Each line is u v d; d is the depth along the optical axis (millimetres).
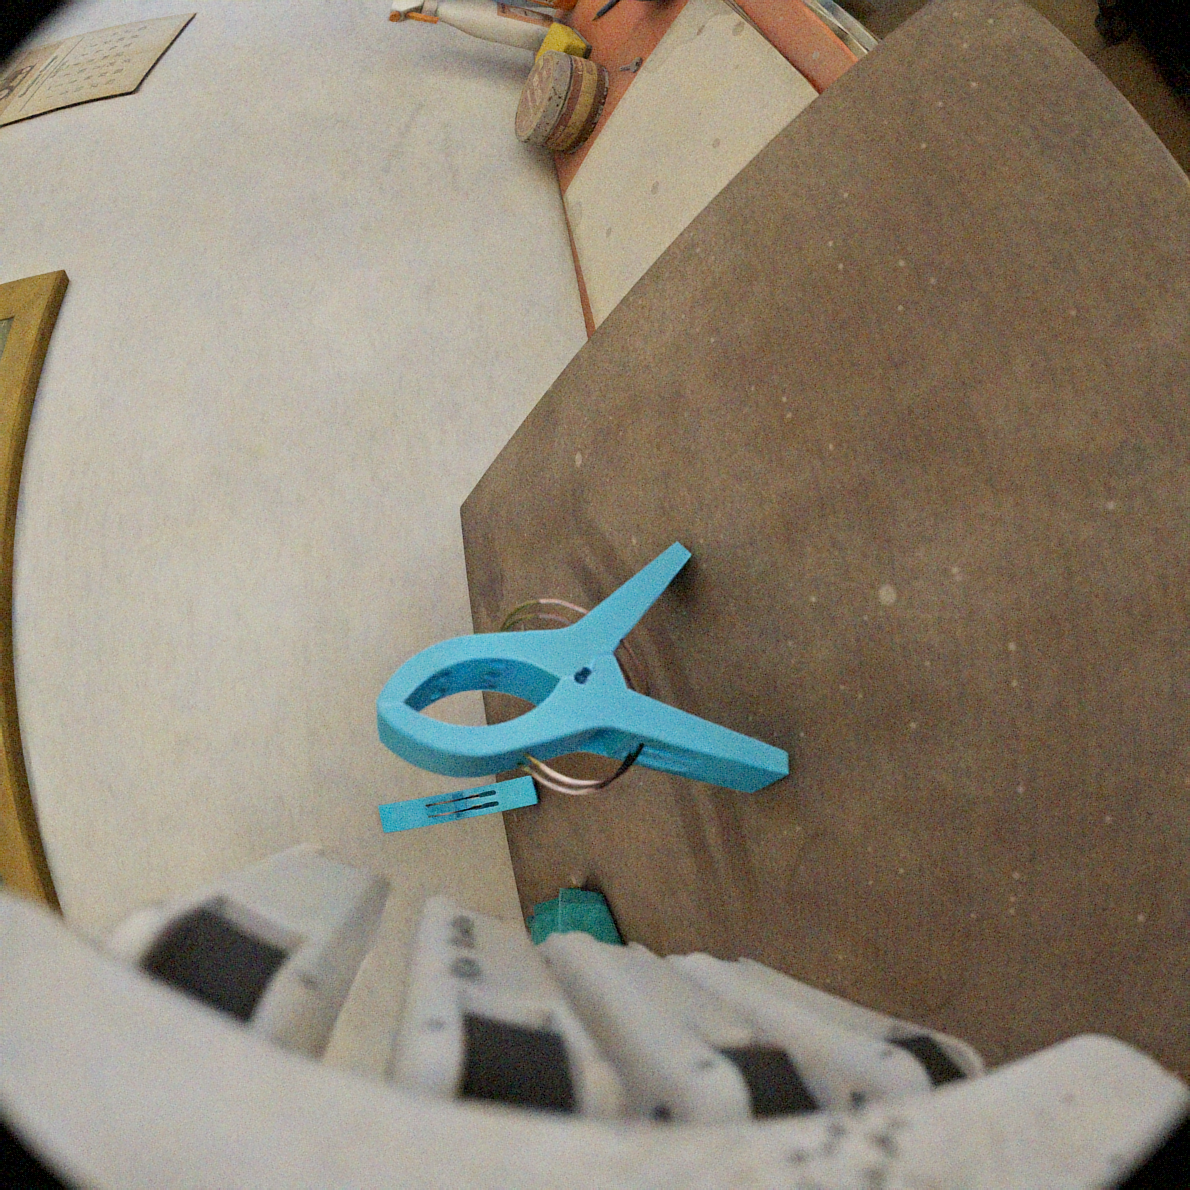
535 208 509
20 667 240
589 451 212
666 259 152
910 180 75
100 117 265
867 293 93
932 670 91
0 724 211
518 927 60
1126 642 55
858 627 108
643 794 197
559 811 279
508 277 478
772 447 126
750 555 137
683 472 159
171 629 308
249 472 350
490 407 449
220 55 338
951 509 85
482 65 520
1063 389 61
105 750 268
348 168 413
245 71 357
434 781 380
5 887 186
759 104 238
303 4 397
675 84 299
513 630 318
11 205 220
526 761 118
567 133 441
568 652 124
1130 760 53
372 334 408
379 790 361
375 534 390
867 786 106
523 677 124
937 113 62
